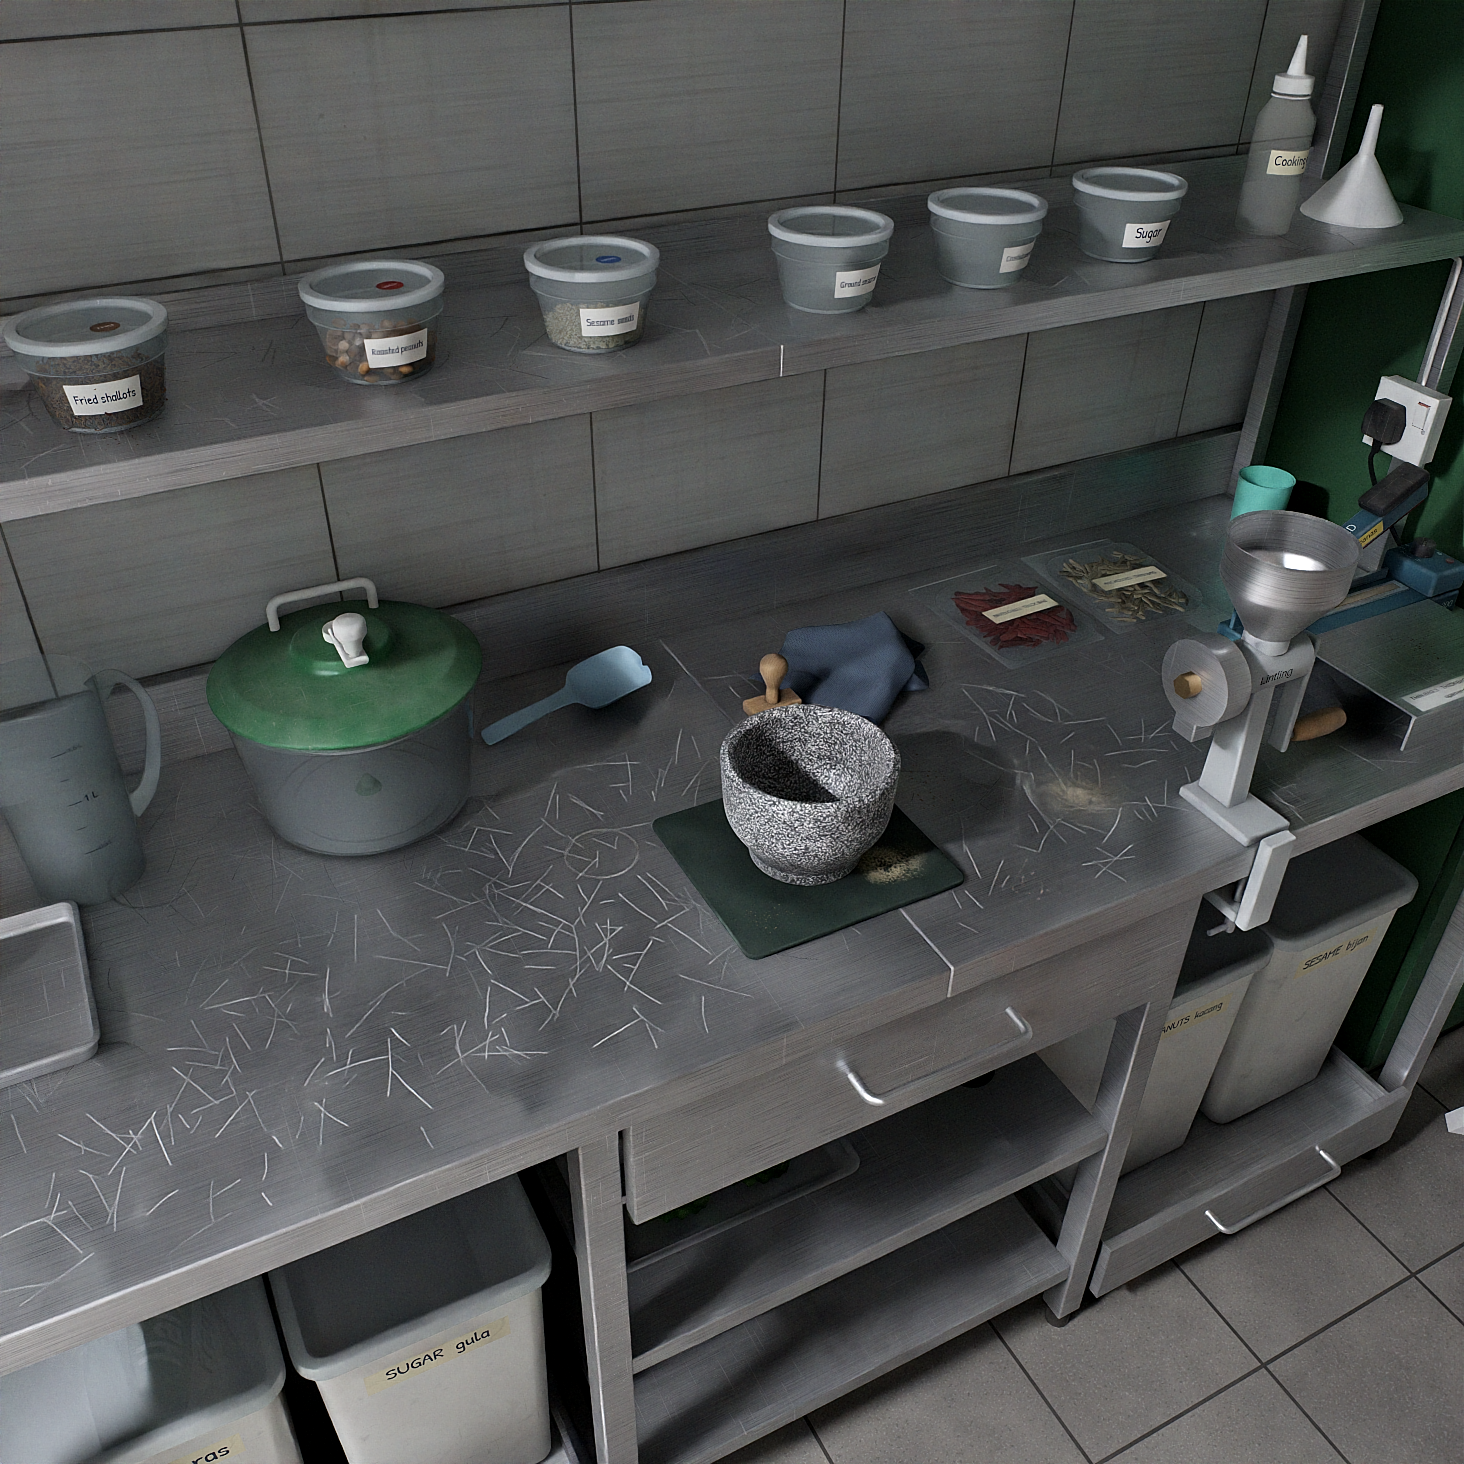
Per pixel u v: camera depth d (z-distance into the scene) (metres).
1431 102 1.631
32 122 1.091
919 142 1.481
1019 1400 1.791
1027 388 1.745
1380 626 1.596
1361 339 1.811
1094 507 1.892
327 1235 1.003
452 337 1.193
